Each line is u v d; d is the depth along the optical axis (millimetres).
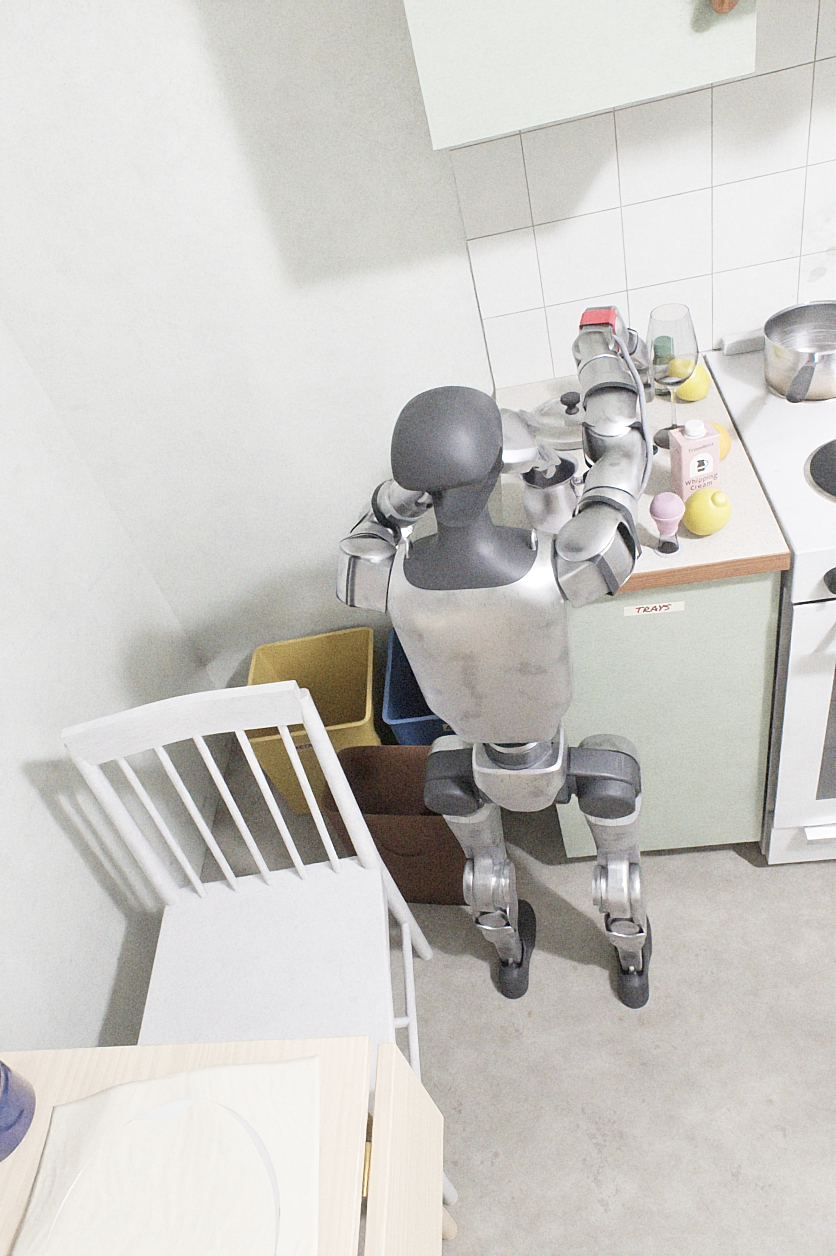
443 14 971
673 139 1355
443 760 1282
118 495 1904
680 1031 1585
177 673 2128
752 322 1558
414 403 856
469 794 1264
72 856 1605
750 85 1299
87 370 1692
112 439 1802
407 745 1935
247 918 1458
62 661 1663
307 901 1455
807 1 1225
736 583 1244
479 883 1469
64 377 1705
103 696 1787
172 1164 922
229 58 1311
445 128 1052
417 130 1369
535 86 1016
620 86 1012
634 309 1552
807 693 1351
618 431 1012
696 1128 1469
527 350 1617
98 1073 1033
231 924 1456
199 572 2053
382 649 2210
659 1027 1599
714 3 930
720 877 1781
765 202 1414
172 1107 963
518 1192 1462
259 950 1409
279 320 1604
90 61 1321
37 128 1391
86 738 1282
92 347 1657
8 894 1421
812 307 1454
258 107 1356
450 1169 1511
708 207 1424
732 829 1685
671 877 1806
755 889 1745
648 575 1207
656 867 1831
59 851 1569
